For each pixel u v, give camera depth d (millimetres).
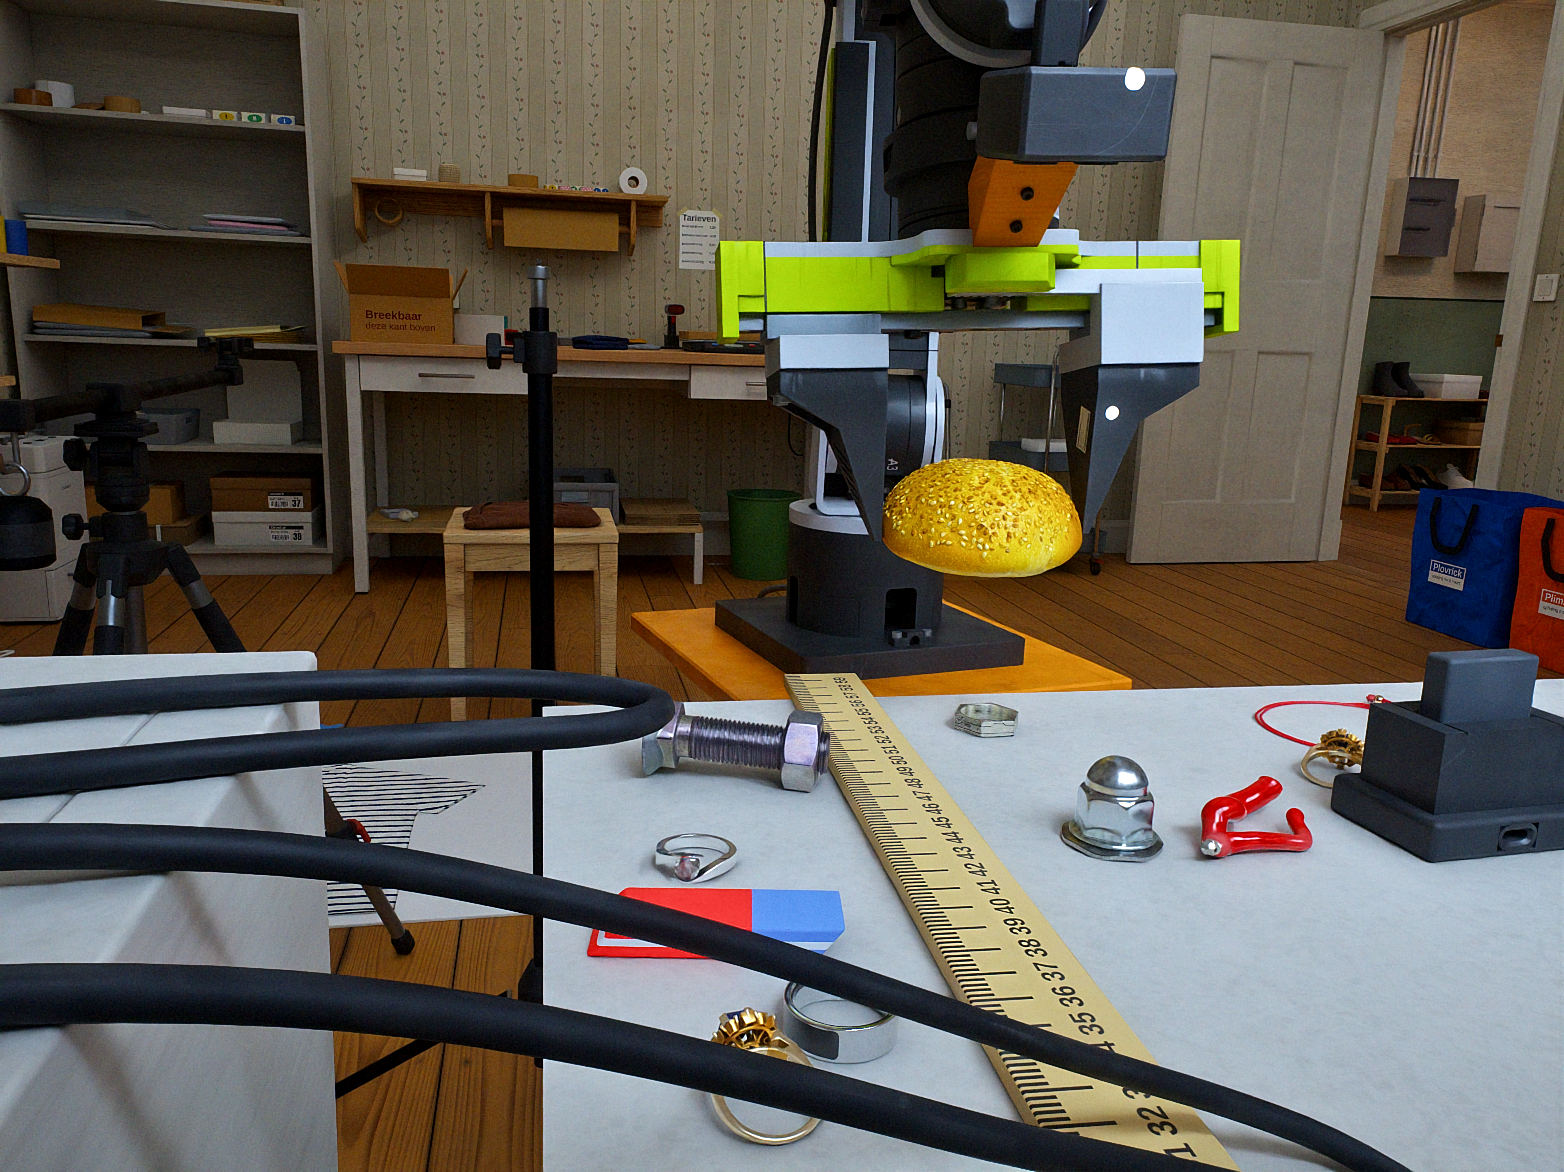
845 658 640
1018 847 336
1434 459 6944
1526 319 3928
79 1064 108
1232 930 293
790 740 365
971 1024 183
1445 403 6881
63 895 126
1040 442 4457
